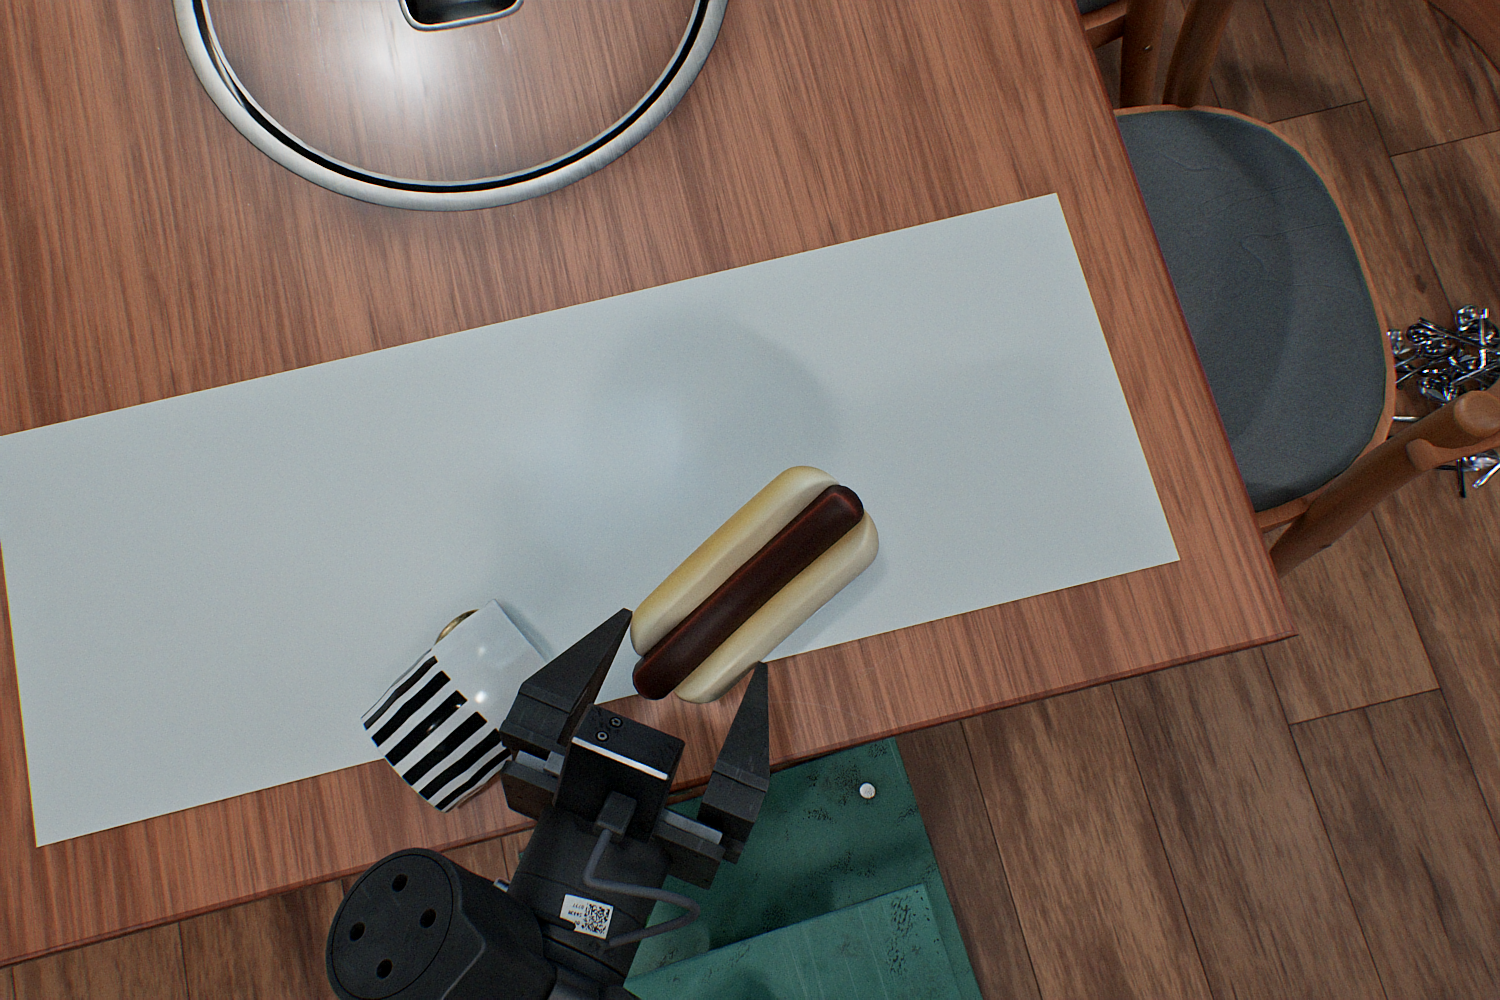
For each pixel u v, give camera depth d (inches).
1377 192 68.89
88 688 34.03
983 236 36.91
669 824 23.23
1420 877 60.95
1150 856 61.15
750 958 32.08
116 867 33.04
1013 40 38.38
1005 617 34.45
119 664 34.17
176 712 33.88
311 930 60.46
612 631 26.16
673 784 33.46
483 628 31.34
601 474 35.33
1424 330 66.86
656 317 36.37
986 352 36.11
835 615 34.42
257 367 36.09
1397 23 71.15
